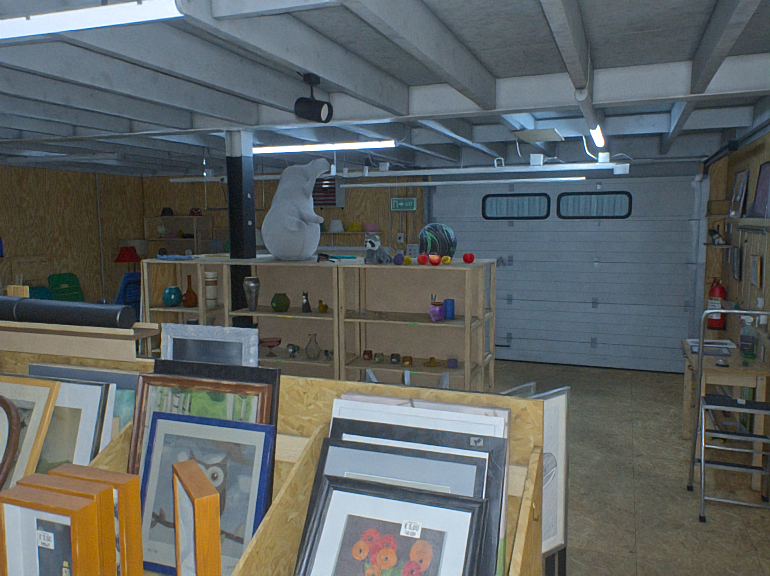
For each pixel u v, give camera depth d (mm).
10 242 7623
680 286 7059
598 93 3802
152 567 1477
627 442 5025
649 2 2628
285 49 2703
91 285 8764
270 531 1307
